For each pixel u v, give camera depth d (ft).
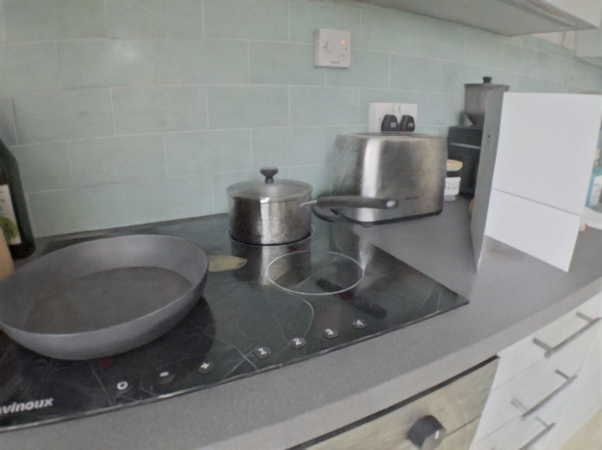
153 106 2.298
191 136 2.471
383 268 1.770
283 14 2.470
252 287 1.586
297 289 1.570
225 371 1.065
